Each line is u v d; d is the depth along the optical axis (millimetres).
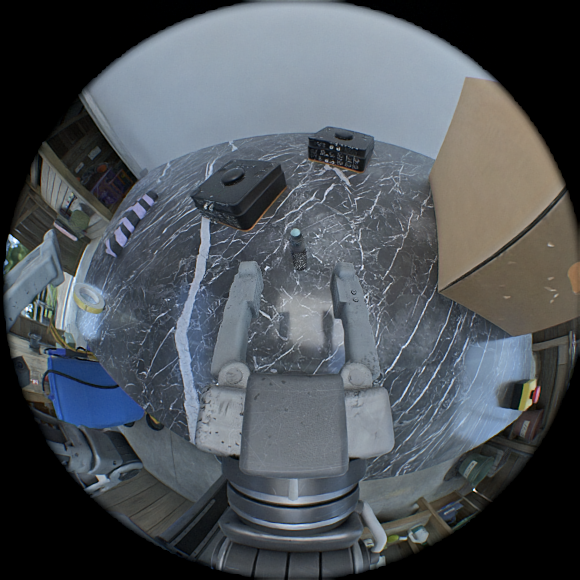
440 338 191
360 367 82
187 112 293
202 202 253
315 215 279
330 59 137
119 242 315
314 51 116
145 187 455
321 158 321
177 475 620
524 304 84
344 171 317
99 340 249
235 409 57
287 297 237
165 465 652
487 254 101
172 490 502
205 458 725
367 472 136
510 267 80
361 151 259
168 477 589
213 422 52
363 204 279
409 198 279
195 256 279
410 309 212
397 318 211
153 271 284
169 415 188
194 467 682
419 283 222
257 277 138
